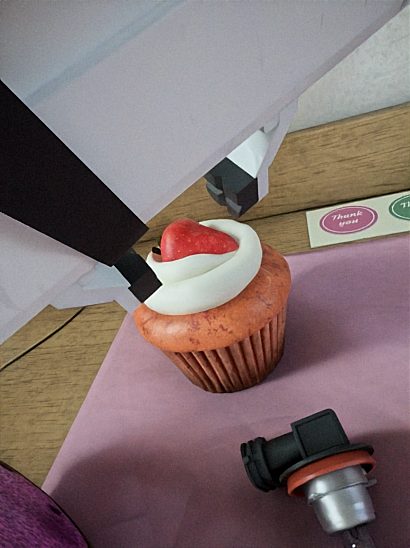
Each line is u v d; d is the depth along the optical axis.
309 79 0.090
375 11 0.090
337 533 0.113
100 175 0.065
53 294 0.078
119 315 0.261
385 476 0.129
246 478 0.143
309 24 0.077
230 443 0.157
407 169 0.270
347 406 0.154
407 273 0.207
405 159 0.267
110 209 0.068
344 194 0.289
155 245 0.334
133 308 0.124
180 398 0.185
